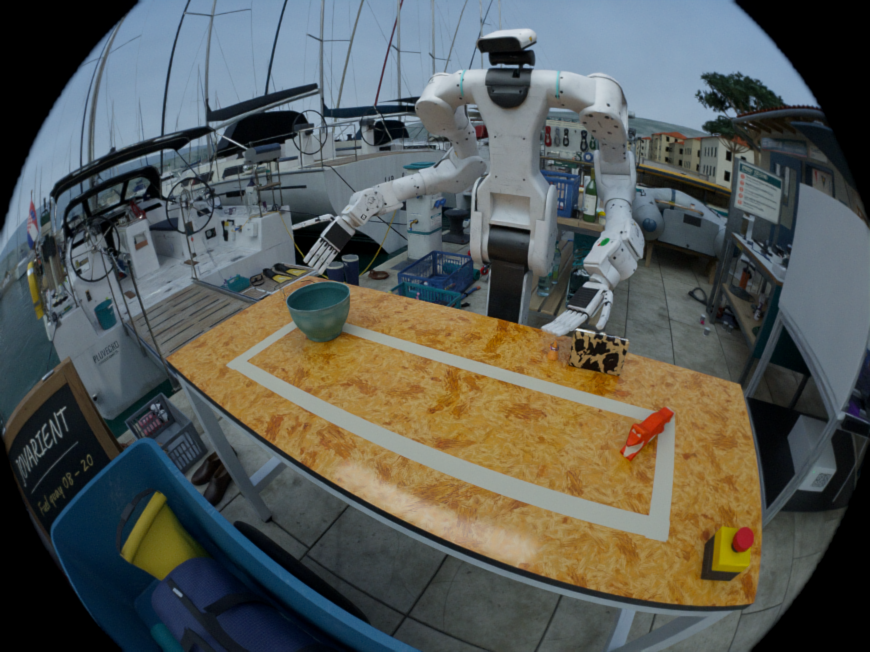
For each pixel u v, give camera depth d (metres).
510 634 0.856
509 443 0.594
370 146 7.177
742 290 2.196
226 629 0.416
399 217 6.592
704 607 0.272
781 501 0.736
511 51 0.665
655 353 2.209
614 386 0.708
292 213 5.524
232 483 1.369
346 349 0.845
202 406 0.893
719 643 0.524
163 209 5.238
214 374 0.753
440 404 0.683
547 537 0.433
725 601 0.258
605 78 0.633
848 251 0.474
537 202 0.855
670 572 0.342
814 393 1.590
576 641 0.791
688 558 0.352
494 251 0.982
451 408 0.673
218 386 0.716
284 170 5.505
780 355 1.415
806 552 0.597
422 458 0.571
